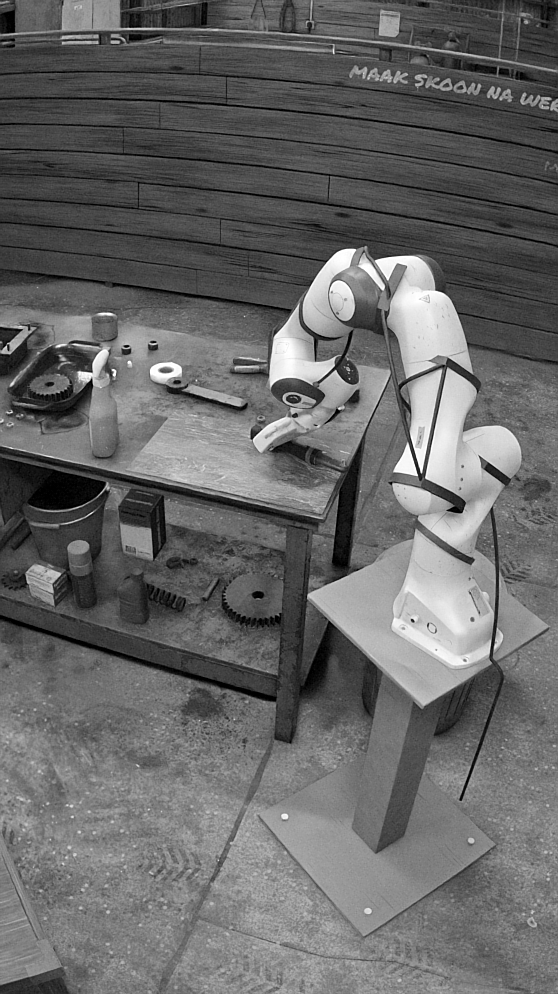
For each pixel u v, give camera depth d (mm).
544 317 4121
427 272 1425
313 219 4205
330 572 2638
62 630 2487
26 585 2526
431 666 1531
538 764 2333
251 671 2323
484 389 4048
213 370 2313
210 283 4596
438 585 1526
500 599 1678
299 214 4212
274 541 3086
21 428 2053
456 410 1364
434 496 1360
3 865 1378
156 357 2362
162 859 2057
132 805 2184
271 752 2355
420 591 1550
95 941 1849
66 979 1753
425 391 1370
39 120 4292
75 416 2103
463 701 2398
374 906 1958
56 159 4410
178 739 2372
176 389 2195
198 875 2026
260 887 2007
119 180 4397
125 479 1972
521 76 7861
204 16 8449
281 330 1786
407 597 1571
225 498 1869
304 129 3937
